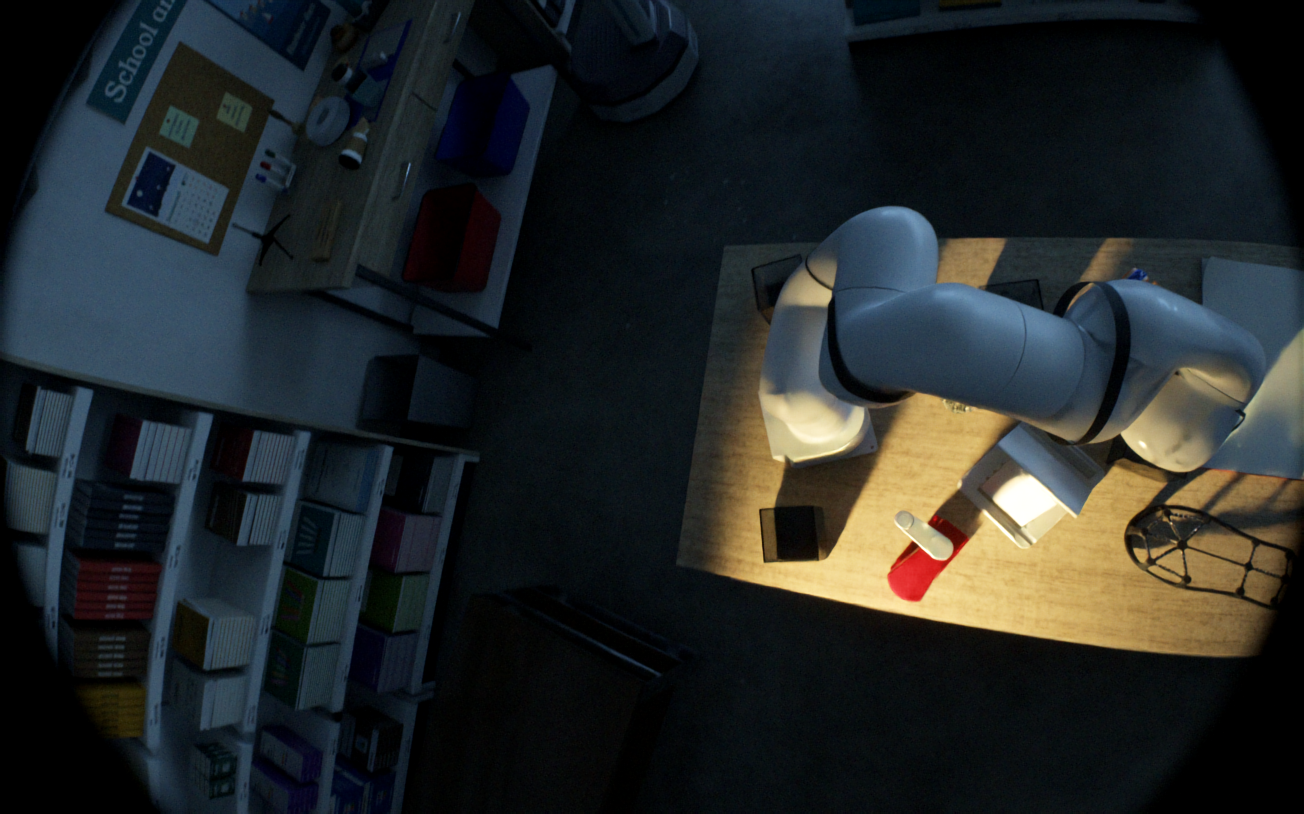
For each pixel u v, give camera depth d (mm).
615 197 2386
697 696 1768
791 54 2188
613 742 1399
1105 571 675
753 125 2183
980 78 1843
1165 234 1500
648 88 2219
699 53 2386
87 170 1348
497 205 2356
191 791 1559
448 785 1567
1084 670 1356
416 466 2171
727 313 988
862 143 1975
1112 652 1338
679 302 2135
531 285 2467
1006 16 1729
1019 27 1813
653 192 2308
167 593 1319
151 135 1491
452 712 1619
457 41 1889
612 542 2019
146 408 1529
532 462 2245
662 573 1915
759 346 949
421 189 2450
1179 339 330
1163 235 1502
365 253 1658
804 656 1667
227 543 1703
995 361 343
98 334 1430
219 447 1609
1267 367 630
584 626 1812
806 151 2060
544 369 2329
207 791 1388
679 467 1979
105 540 1204
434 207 2318
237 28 1674
